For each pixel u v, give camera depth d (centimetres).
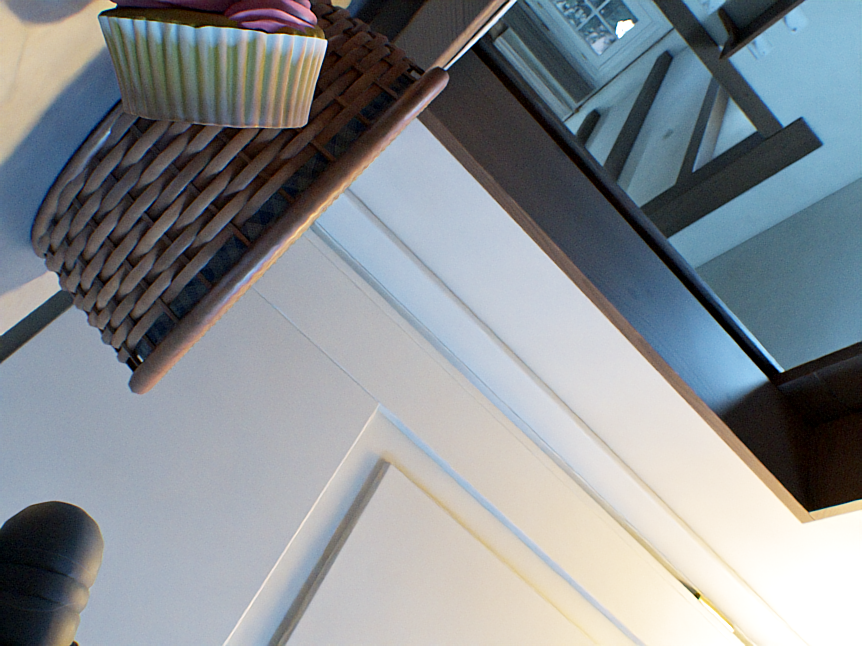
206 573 65.6
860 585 97.6
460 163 78.3
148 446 66.9
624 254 88.7
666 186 535.1
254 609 68.1
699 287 98.7
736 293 344.0
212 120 21.1
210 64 20.3
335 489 78.5
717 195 365.6
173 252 32.7
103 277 35.2
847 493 88.9
